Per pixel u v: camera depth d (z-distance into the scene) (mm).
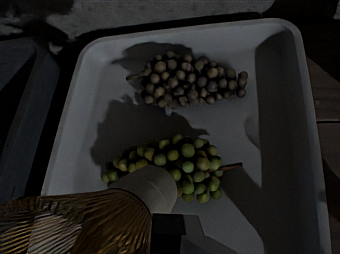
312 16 413
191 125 380
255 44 407
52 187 356
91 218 69
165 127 389
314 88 364
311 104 313
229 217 317
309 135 299
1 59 498
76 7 451
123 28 484
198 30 404
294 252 285
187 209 333
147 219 112
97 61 461
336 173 311
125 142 394
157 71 365
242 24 389
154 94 378
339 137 328
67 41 527
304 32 406
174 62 357
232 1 410
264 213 310
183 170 297
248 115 366
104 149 398
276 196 314
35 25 496
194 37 414
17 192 386
